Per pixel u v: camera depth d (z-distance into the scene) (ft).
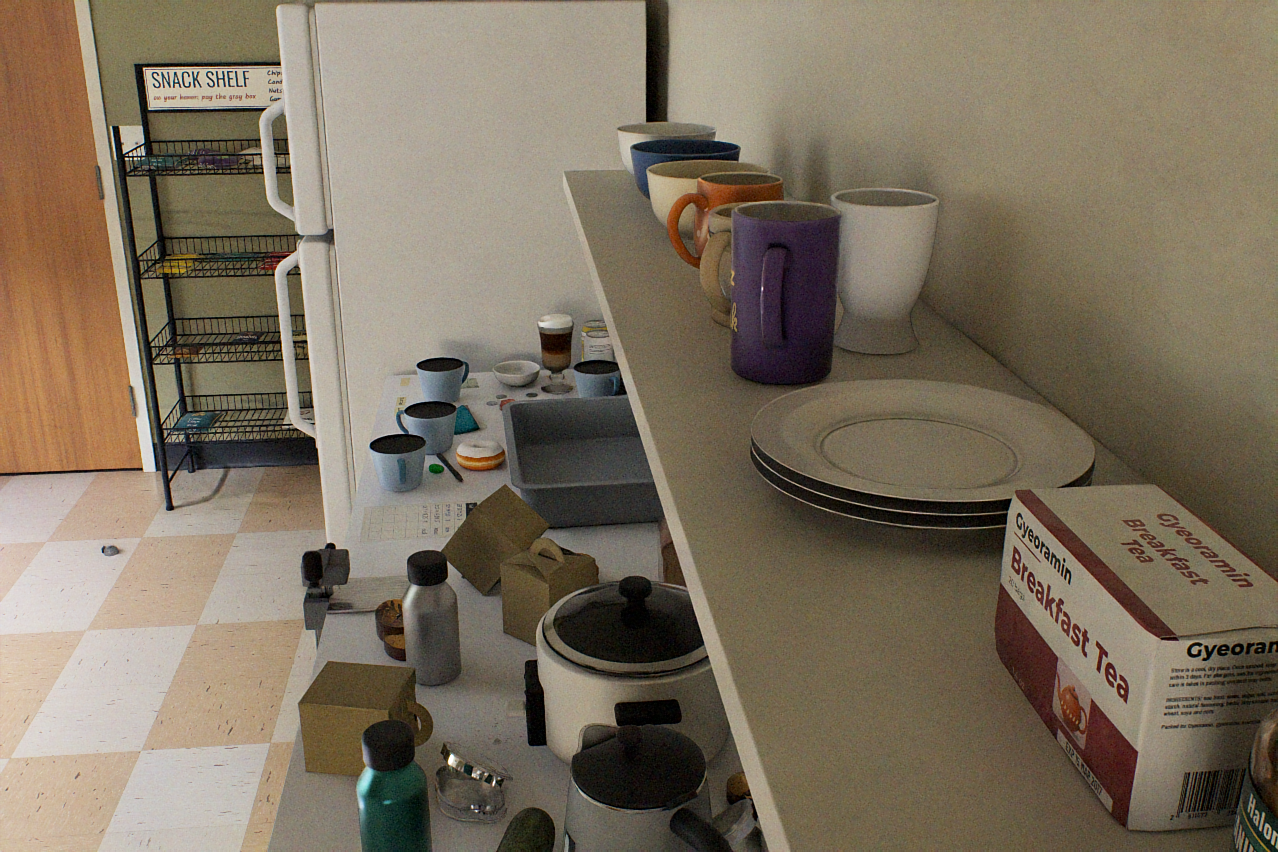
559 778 4.664
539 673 4.672
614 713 4.424
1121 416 2.485
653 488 6.663
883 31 3.912
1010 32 2.947
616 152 8.936
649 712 4.331
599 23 8.615
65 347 14.587
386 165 8.792
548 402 7.784
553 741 4.651
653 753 3.581
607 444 7.824
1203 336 2.179
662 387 2.903
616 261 4.102
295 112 8.601
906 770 1.536
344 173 8.780
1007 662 1.743
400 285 9.101
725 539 2.146
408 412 7.700
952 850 1.398
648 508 6.717
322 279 9.023
